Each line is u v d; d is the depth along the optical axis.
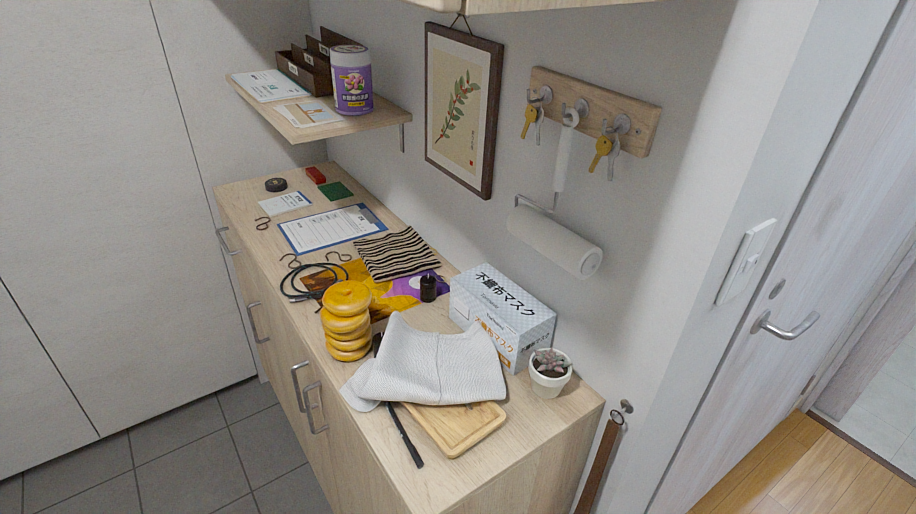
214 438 1.743
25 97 1.119
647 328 0.713
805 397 1.923
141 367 1.615
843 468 1.749
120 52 1.179
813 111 0.552
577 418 0.804
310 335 0.935
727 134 0.534
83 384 1.529
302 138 0.963
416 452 0.731
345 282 0.879
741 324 0.814
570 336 0.865
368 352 0.905
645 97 0.602
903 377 2.124
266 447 1.723
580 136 0.706
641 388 0.760
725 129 0.534
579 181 0.735
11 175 1.174
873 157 0.777
